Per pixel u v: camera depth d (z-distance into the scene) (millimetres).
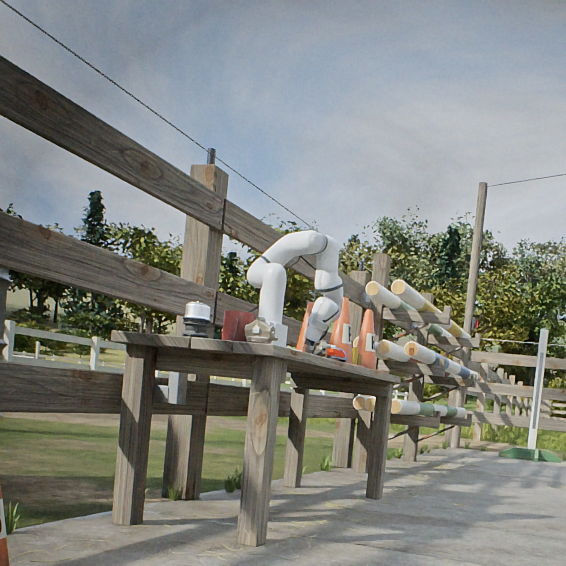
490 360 8585
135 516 2216
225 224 2781
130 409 2180
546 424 8452
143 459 2224
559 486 5064
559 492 4640
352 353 3187
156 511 2487
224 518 2492
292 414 3482
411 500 3484
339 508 2993
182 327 2756
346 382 3376
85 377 2094
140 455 2206
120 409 2274
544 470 6488
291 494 3253
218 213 2720
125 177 2164
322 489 3541
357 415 4762
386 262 4461
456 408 5948
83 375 2085
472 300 8554
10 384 1819
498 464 6629
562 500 4191
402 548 2303
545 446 10499
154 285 2375
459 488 4245
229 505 2774
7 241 1755
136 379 2173
